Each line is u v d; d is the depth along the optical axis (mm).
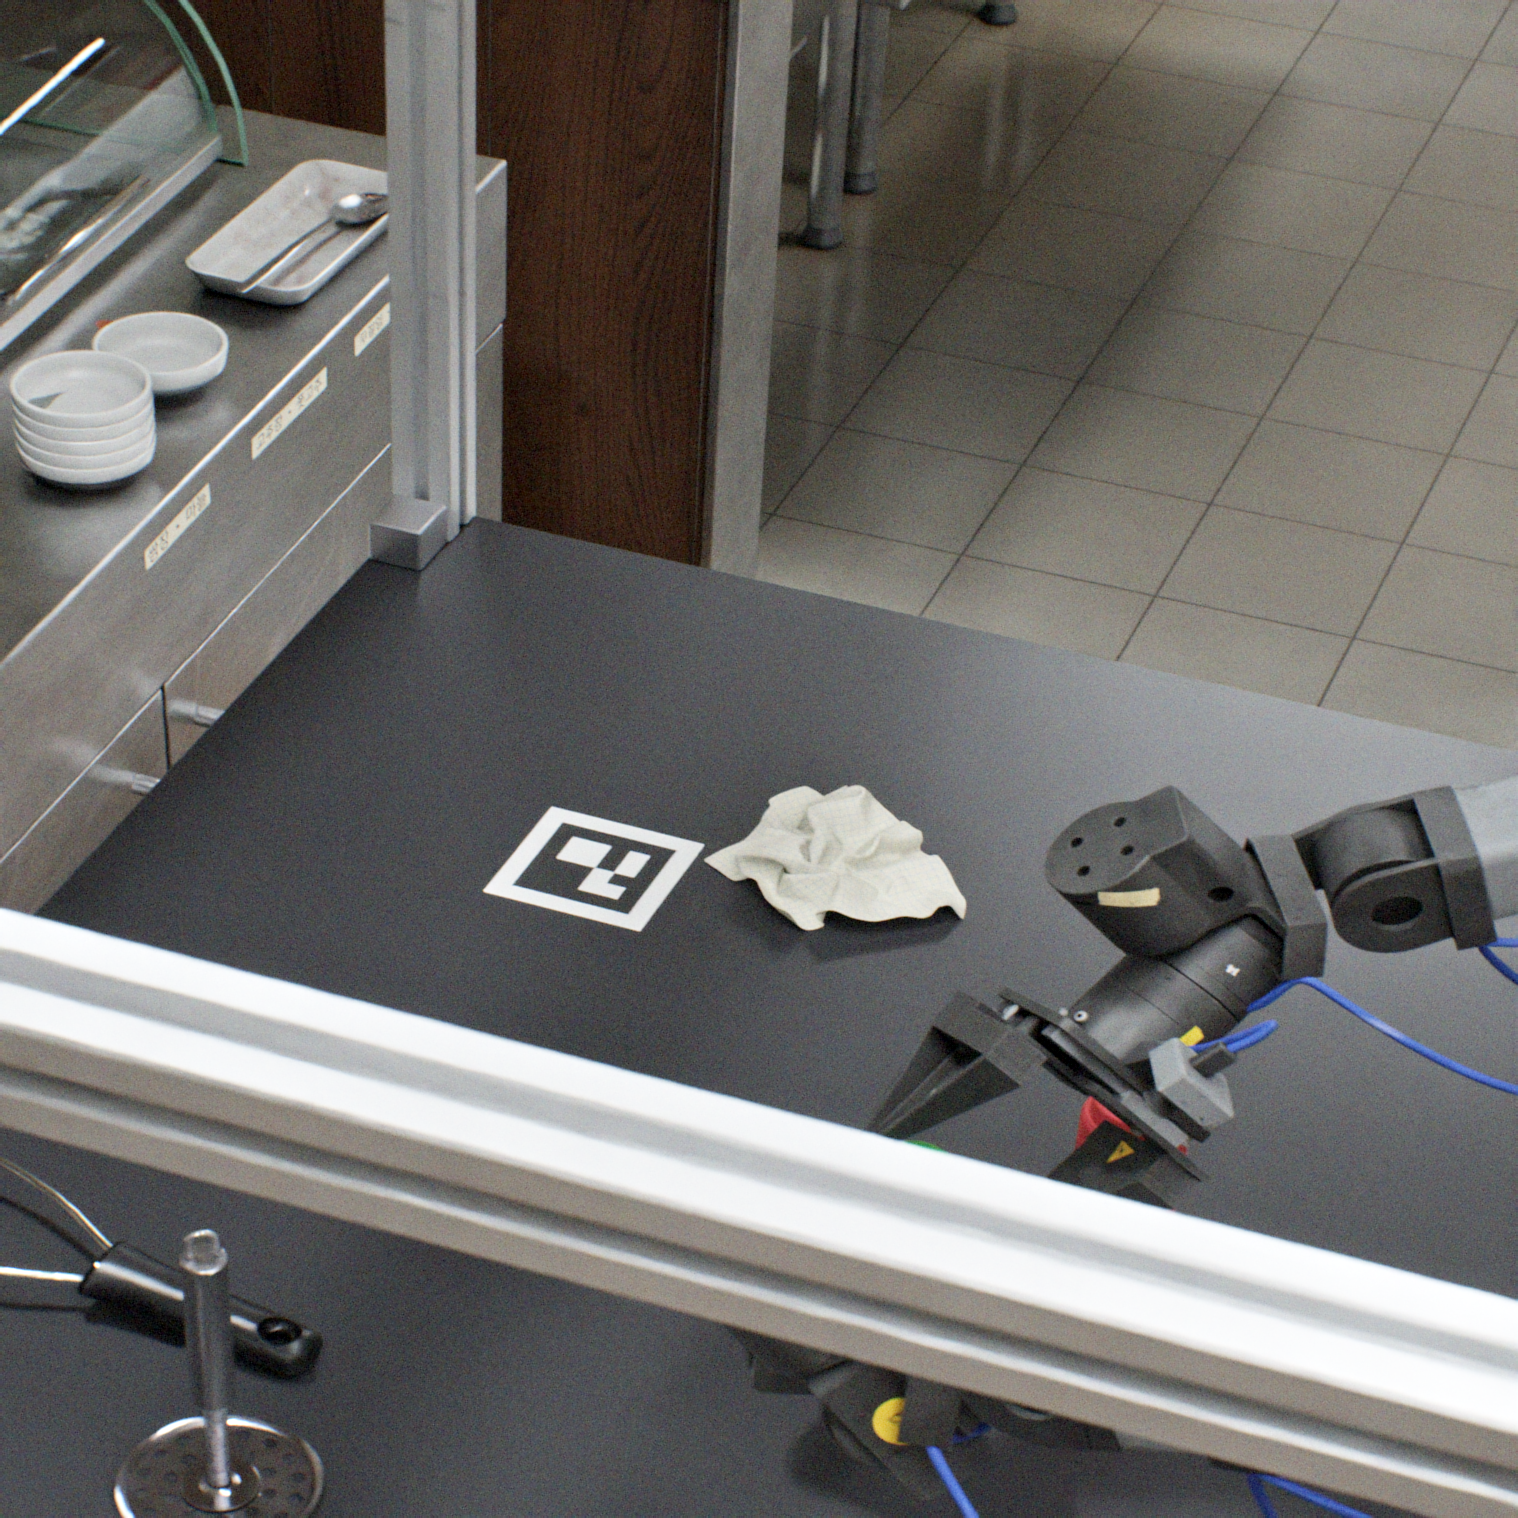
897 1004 2304
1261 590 4160
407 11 2391
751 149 3476
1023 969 2334
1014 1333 869
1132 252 4722
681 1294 899
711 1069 2252
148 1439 2006
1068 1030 1848
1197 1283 875
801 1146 895
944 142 4923
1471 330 4608
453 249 2507
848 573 4155
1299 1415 867
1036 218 4778
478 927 2344
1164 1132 1876
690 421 3653
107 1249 2068
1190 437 4396
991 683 2563
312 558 3071
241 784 2445
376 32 3476
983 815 2451
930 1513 1990
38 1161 2169
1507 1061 2285
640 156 3473
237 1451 2003
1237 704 2555
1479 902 1852
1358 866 1853
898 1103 1900
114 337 2911
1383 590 4170
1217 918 1857
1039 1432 1587
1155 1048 1852
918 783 2474
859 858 2393
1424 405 4470
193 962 938
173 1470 1991
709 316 3566
